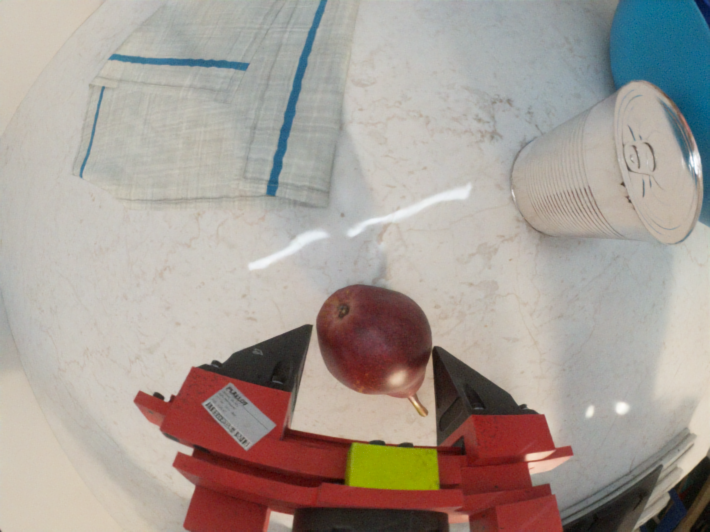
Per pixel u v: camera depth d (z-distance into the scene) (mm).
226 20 182
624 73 122
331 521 62
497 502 72
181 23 187
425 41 176
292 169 193
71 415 272
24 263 250
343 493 64
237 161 198
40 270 244
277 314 210
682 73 66
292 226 202
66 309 242
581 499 206
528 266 189
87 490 303
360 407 213
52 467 253
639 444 192
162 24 185
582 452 200
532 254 187
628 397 189
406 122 186
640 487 161
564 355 192
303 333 152
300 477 81
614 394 191
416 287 198
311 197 189
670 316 176
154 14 180
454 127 183
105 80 194
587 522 162
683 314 173
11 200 246
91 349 242
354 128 190
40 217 235
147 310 224
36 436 254
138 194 210
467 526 221
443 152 186
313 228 201
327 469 78
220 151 199
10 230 252
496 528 62
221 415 86
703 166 83
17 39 118
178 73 194
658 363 182
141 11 191
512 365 198
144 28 182
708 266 162
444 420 129
